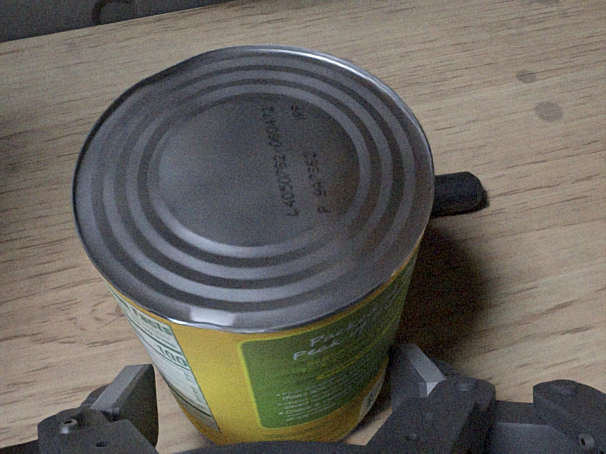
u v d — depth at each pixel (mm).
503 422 121
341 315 115
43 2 298
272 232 122
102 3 306
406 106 140
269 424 161
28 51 301
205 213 125
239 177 130
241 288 115
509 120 274
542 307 225
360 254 120
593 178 256
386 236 122
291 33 307
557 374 211
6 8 295
